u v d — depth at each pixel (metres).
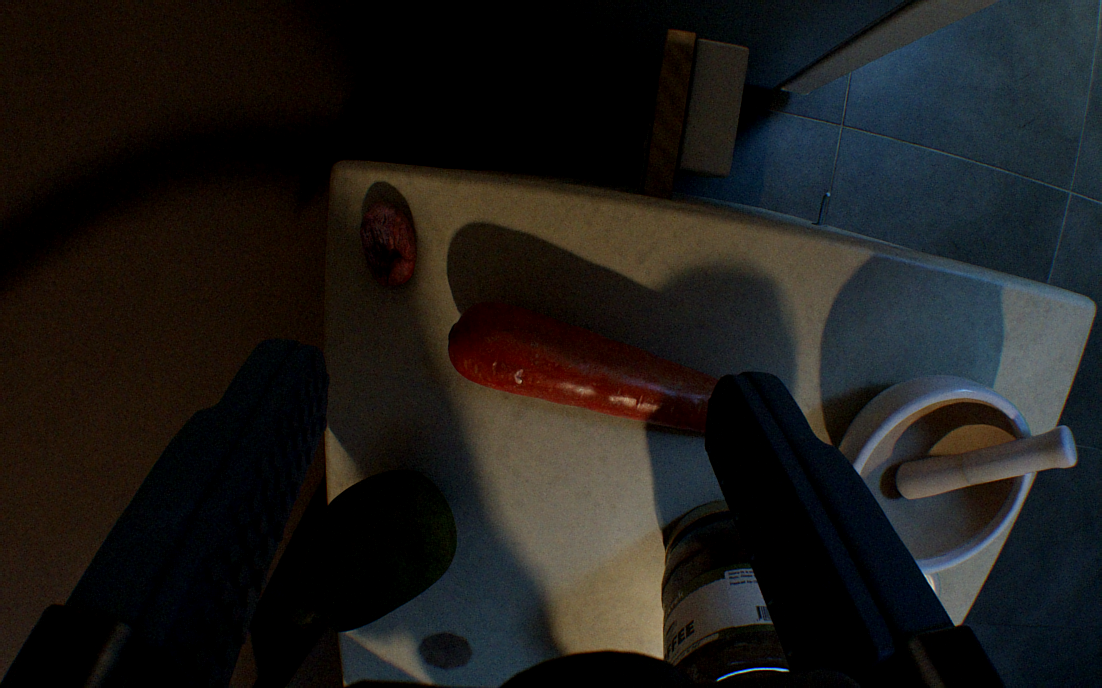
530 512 0.313
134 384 0.425
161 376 0.459
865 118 1.042
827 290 0.257
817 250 0.252
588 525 0.310
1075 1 0.880
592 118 1.125
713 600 0.221
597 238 0.266
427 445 0.310
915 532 0.255
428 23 0.893
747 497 0.085
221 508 0.056
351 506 0.256
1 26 0.238
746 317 0.266
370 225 0.268
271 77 0.532
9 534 0.302
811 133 1.069
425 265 0.281
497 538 0.321
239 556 0.060
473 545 0.325
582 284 0.273
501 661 0.351
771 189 1.114
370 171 0.272
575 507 0.308
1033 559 1.255
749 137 1.091
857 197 1.090
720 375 0.276
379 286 0.288
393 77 0.818
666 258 0.264
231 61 0.465
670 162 0.334
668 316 0.272
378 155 0.832
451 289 0.283
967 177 1.037
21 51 0.258
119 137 0.360
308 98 0.611
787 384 0.272
